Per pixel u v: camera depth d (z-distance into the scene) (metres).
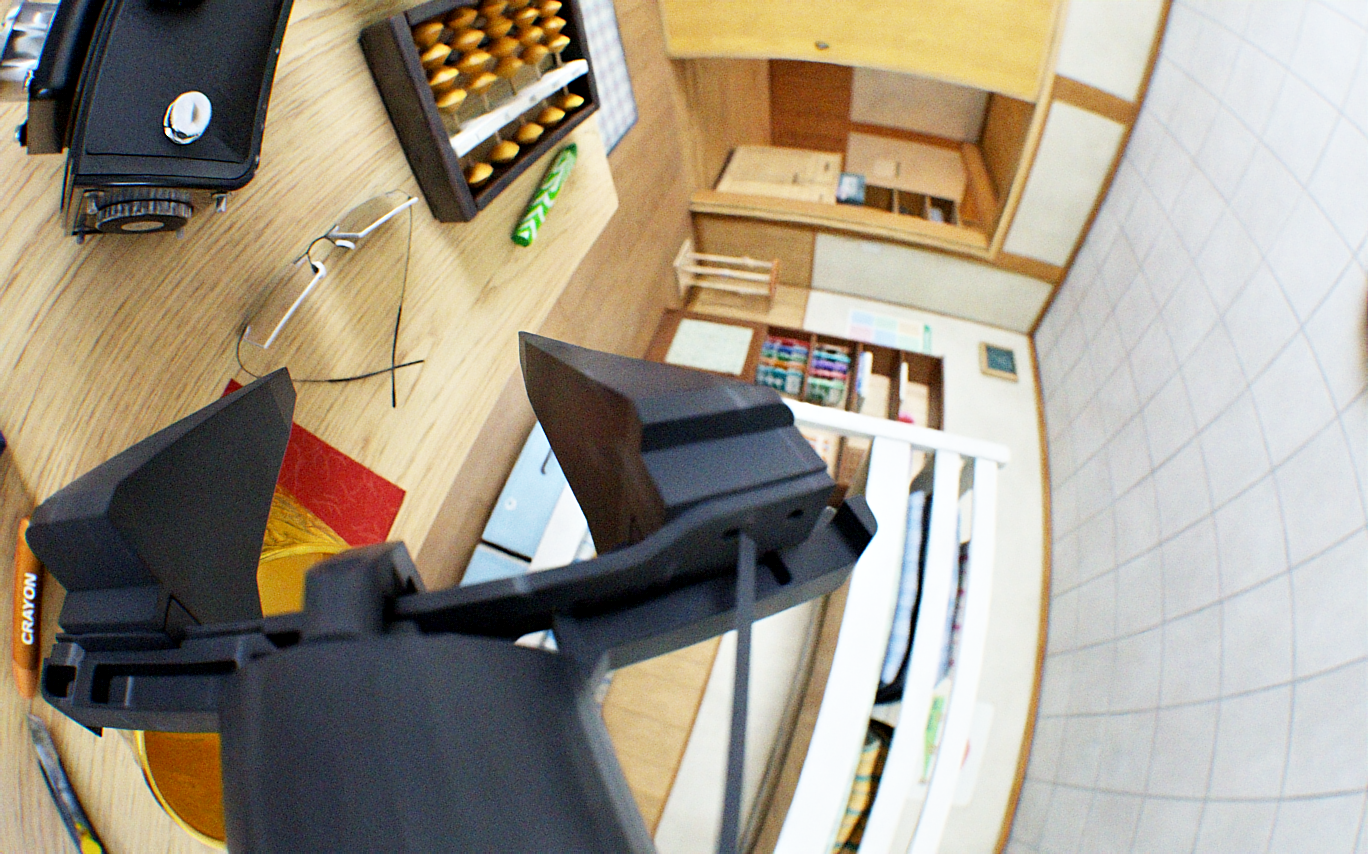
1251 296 0.778
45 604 0.070
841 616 1.634
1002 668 1.841
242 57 0.075
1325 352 0.453
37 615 0.062
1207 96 0.790
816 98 4.591
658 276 2.737
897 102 4.265
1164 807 0.626
